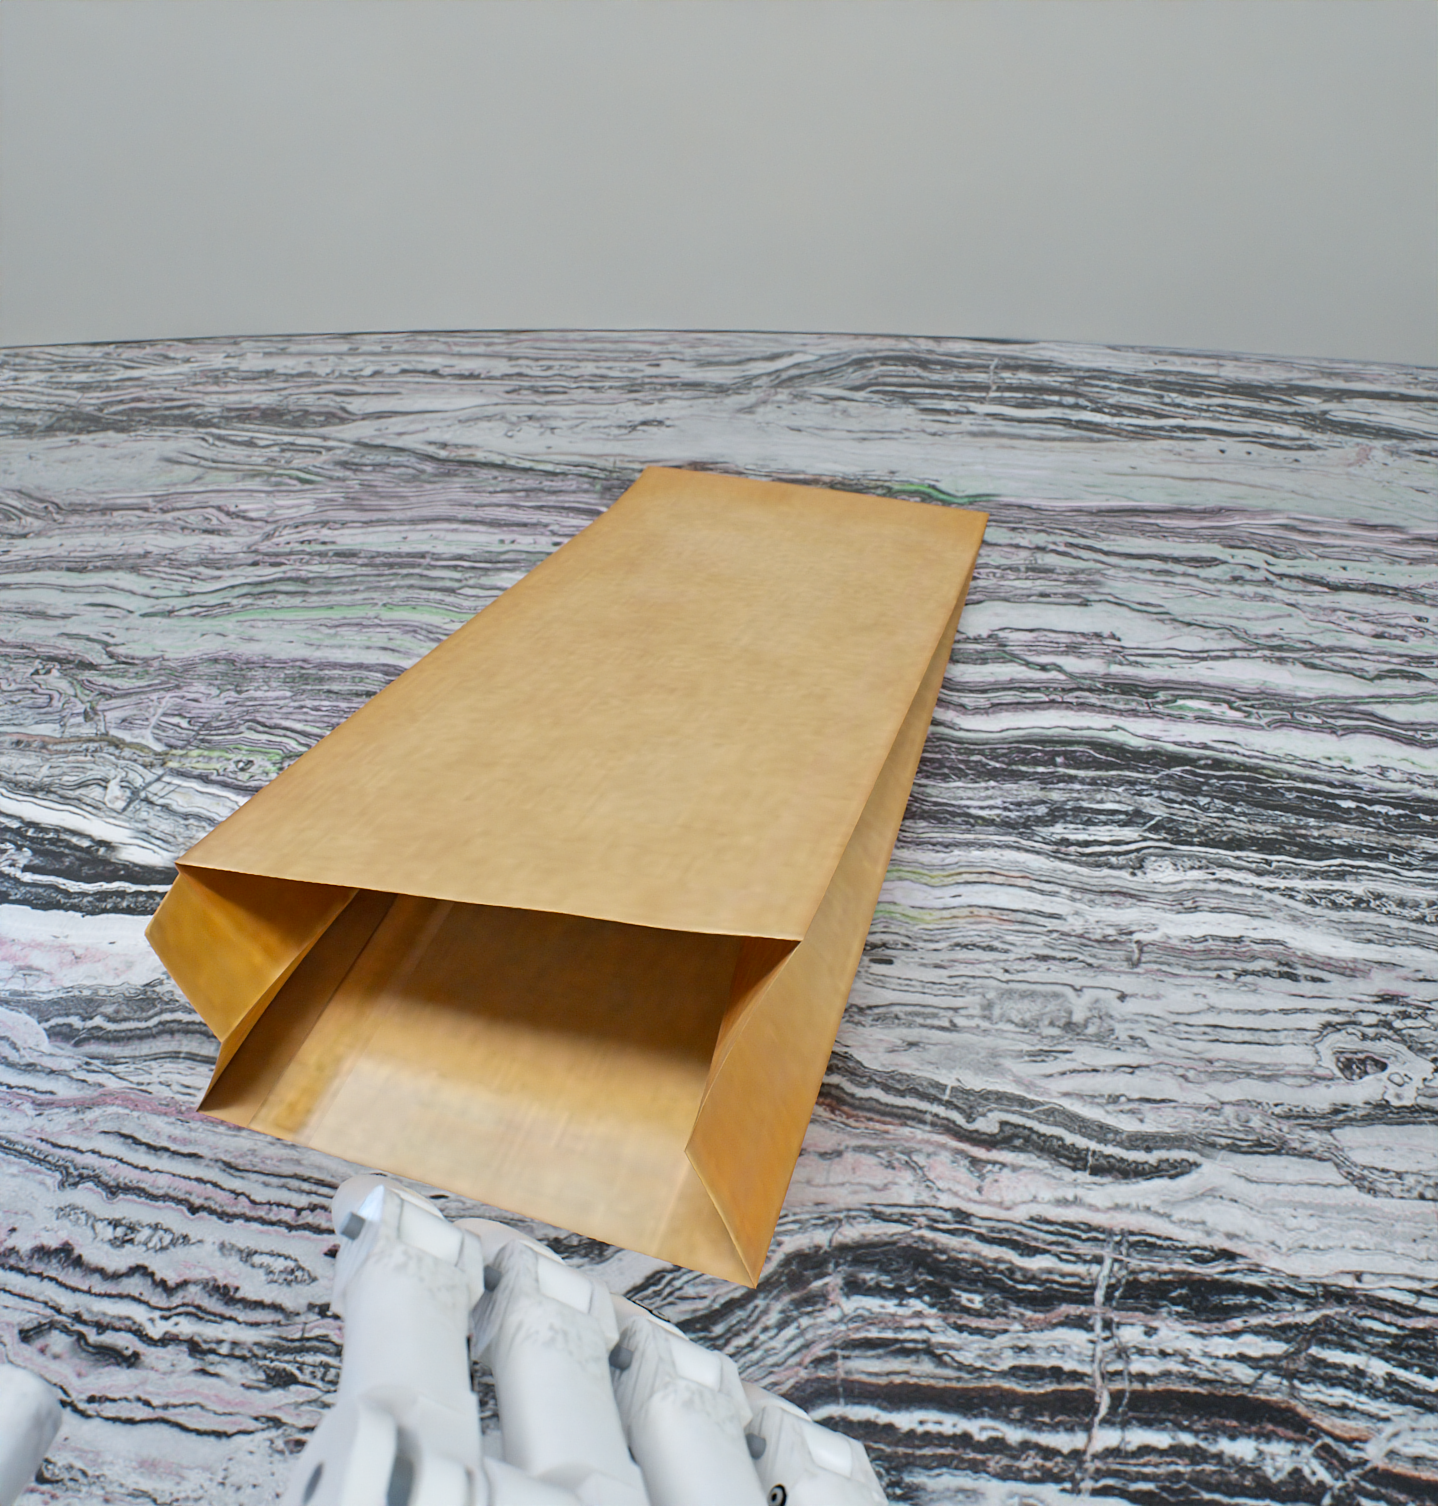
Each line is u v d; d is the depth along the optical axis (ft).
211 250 1.803
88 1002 0.911
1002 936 0.927
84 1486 0.639
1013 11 1.440
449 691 0.979
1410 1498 0.603
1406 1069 0.813
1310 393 1.606
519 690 0.973
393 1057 0.866
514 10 1.517
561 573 1.216
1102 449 1.493
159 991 0.918
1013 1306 0.709
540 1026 0.883
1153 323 1.696
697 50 1.528
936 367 1.684
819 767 0.819
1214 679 1.147
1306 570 1.281
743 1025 0.630
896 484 1.442
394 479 1.507
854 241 1.681
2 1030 0.891
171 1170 0.799
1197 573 1.282
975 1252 0.738
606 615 1.116
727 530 1.326
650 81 1.563
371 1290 0.406
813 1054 0.836
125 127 1.678
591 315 1.811
